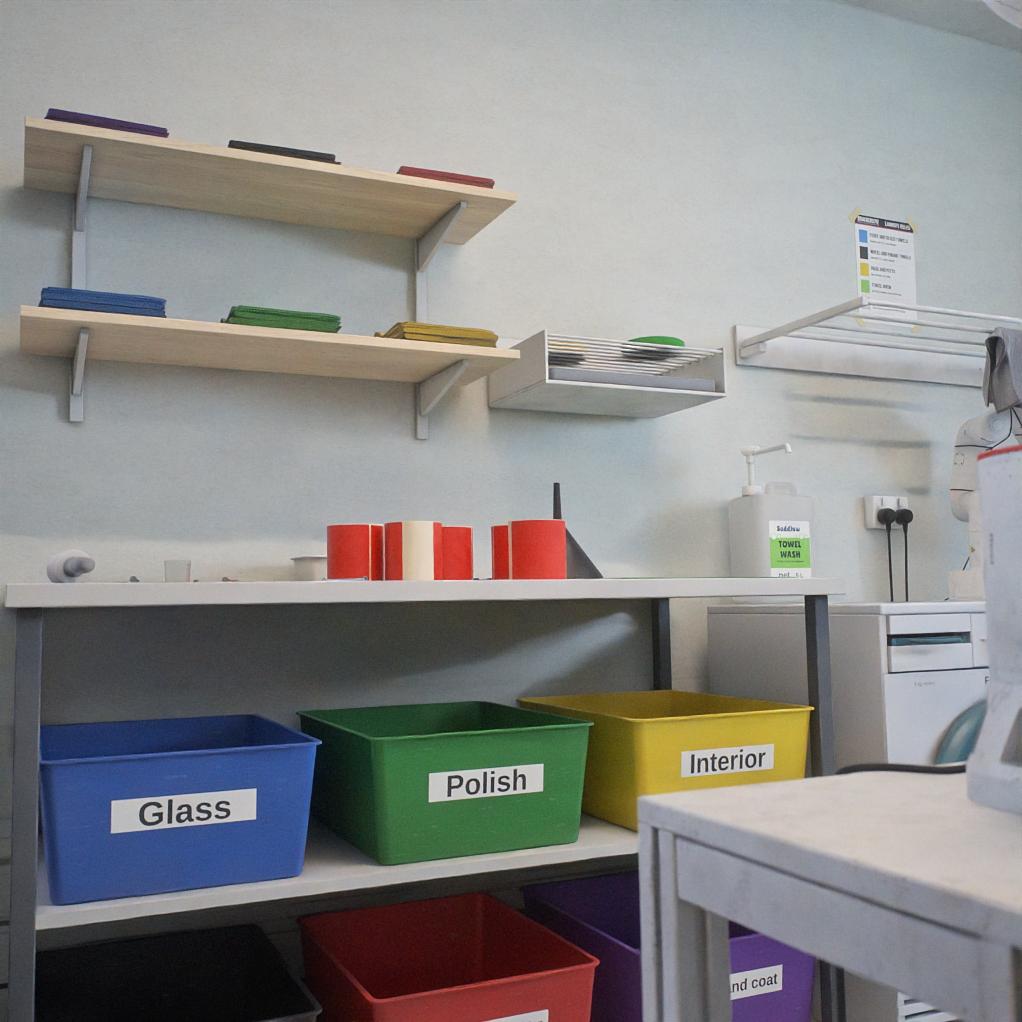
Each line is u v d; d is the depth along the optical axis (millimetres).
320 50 2322
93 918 1455
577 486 2490
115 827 1494
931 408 2970
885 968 491
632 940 2329
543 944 1947
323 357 2077
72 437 2047
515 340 2442
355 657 2237
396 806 1664
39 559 2005
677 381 2290
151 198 2098
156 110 2166
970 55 3157
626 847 1800
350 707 2224
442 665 2315
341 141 2323
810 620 2017
